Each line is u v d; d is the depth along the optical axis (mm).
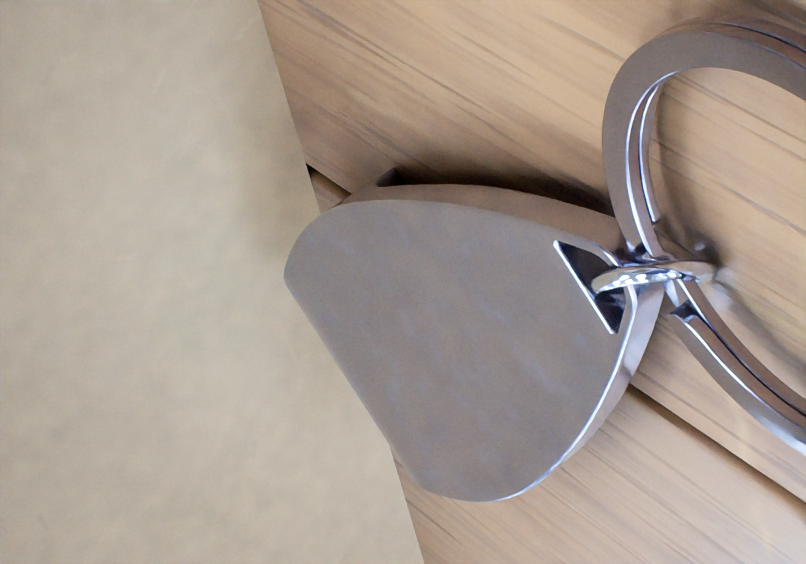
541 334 158
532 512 193
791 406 142
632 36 140
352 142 181
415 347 173
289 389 200
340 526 211
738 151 138
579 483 182
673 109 141
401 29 164
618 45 142
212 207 187
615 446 173
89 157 178
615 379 154
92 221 181
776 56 122
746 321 148
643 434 168
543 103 153
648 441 168
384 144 176
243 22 181
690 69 137
